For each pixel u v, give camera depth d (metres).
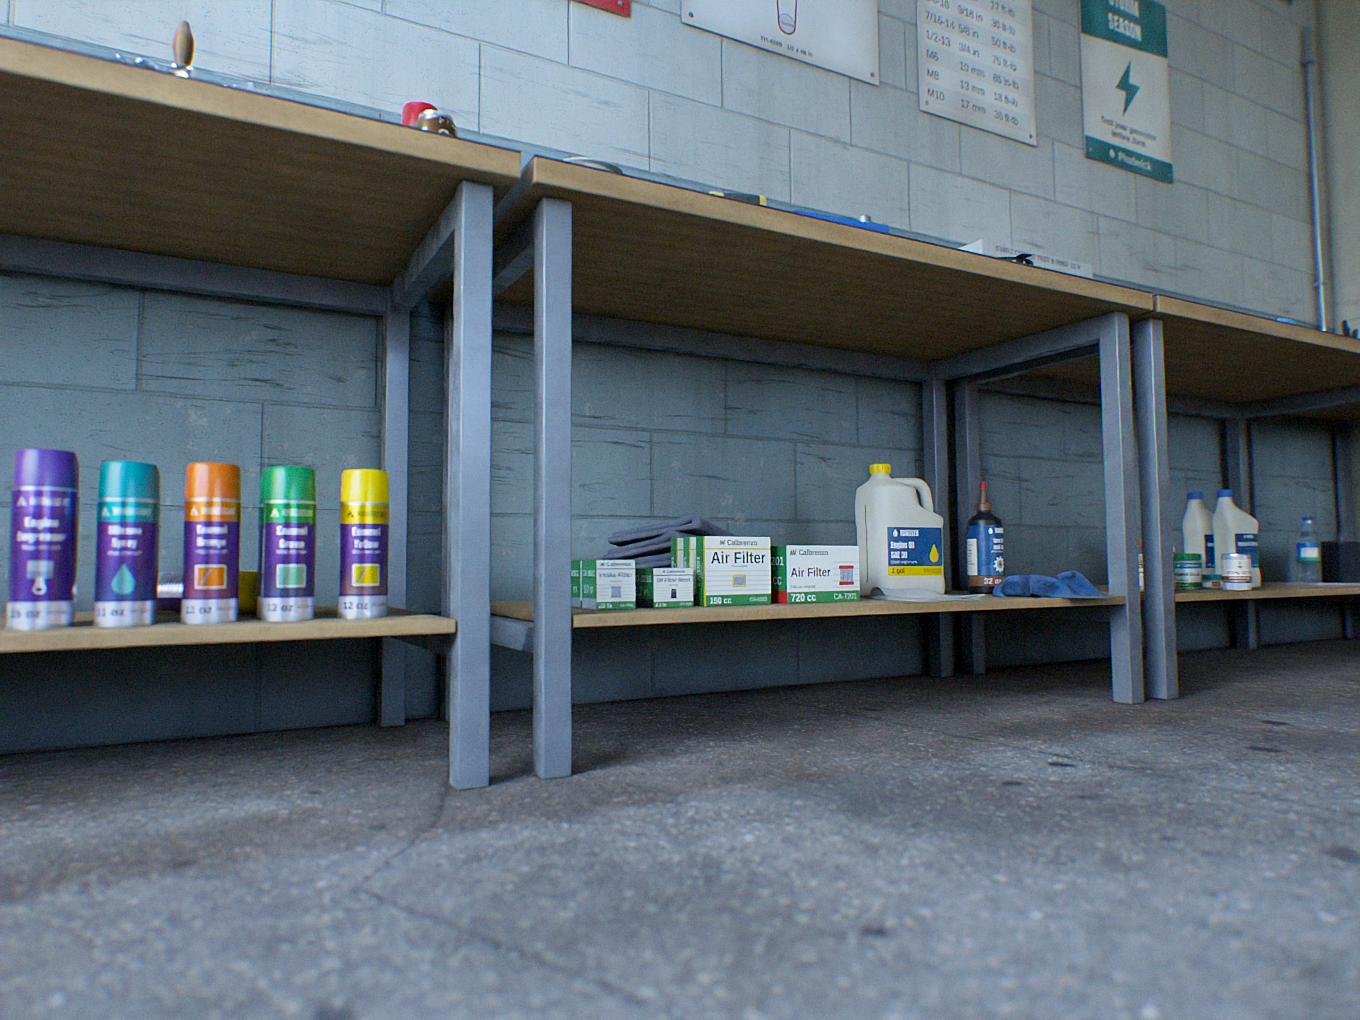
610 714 1.792
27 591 1.061
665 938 0.717
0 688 1.454
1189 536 2.431
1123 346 1.929
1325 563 2.993
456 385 1.248
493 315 1.822
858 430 2.352
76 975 0.659
